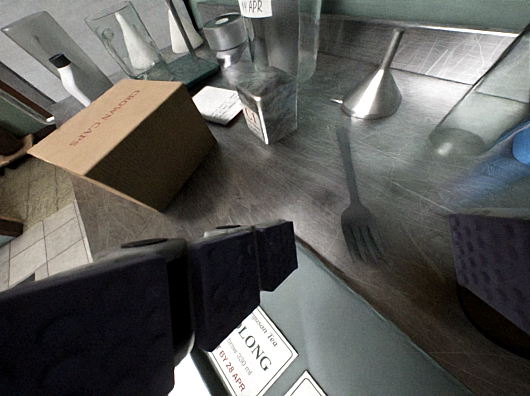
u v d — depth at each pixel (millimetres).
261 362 139
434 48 251
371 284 156
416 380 121
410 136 227
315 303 154
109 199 271
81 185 301
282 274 57
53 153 176
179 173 242
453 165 197
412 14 255
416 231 171
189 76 400
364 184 205
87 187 295
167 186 232
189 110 223
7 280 1290
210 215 223
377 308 147
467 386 118
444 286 146
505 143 198
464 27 223
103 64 570
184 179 253
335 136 250
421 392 118
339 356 134
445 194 183
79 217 1475
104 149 163
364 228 178
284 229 64
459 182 186
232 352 146
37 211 1612
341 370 130
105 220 251
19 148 2023
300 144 255
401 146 222
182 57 465
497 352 123
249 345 146
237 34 401
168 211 239
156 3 555
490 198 173
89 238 240
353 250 173
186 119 223
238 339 149
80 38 509
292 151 251
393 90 234
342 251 174
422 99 255
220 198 233
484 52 223
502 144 199
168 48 569
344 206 196
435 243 163
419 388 119
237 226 52
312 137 258
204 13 559
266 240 52
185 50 519
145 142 188
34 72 499
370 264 164
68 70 323
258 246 53
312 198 209
